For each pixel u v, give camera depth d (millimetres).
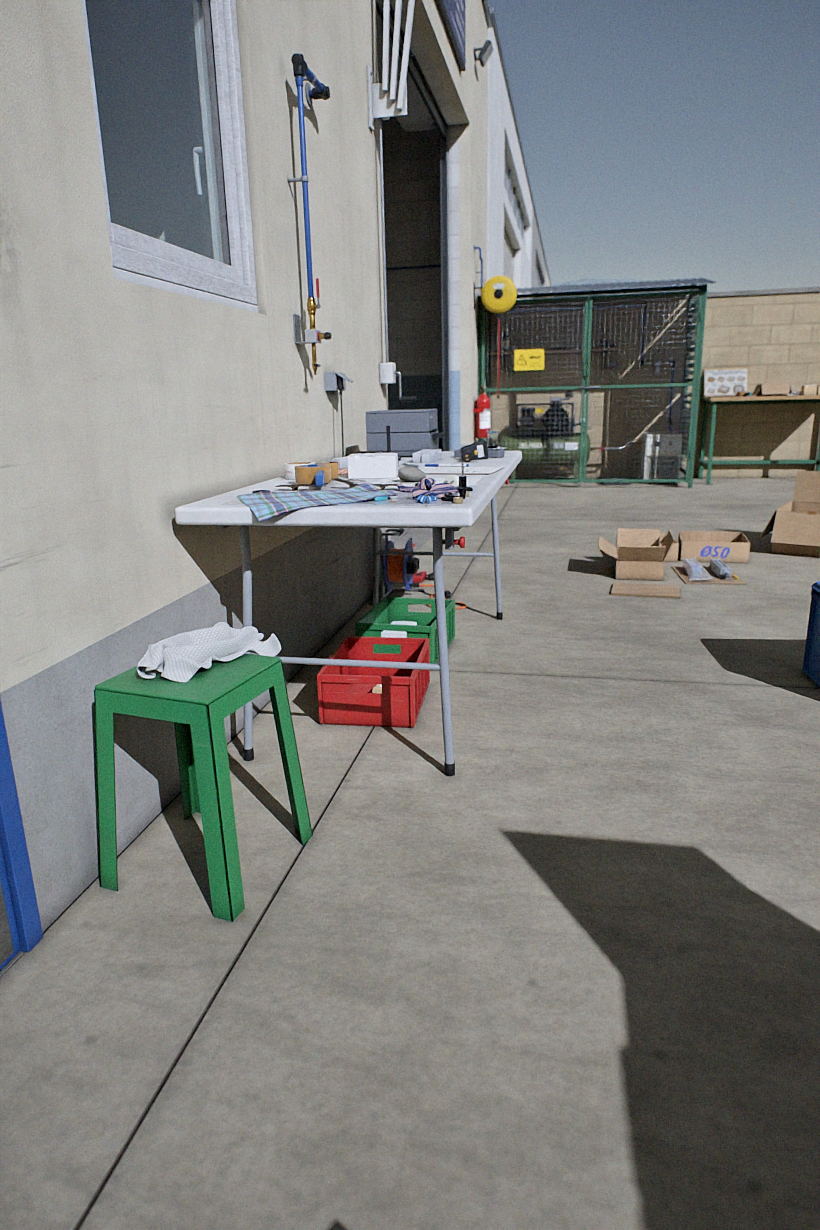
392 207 8462
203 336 2095
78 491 1584
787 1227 952
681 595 3853
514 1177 1021
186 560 2042
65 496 1544
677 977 1359
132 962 1431
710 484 8173
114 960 1438
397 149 8295
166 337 1905
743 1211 971
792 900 1554
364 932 1495
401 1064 1198
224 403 2234
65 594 1554
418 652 2732
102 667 1686
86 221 1580
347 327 3415
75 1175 1039
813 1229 949
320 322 3052
